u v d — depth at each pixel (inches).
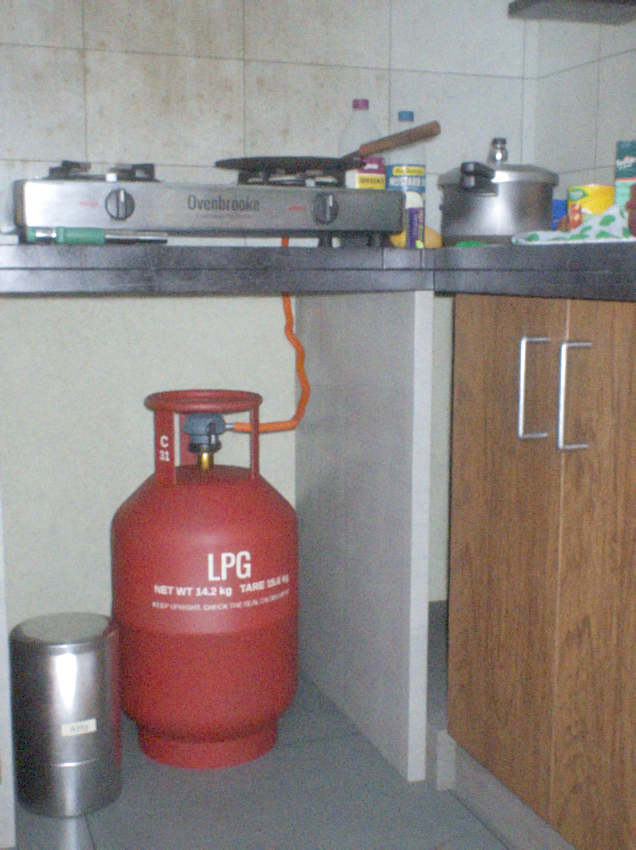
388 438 69.95
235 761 71.70
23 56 77.54
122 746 74.55
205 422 71.52
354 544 76.46
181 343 84.01
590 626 51.63
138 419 83.71
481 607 61.90
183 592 68.13
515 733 58.86
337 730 77.21
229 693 69.34
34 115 78.31
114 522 71.66
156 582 68.56
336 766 71.64
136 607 69.70
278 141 84.39
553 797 55.47
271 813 65.46
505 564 59.07
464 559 63.62
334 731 77.04
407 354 66.61
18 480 81.37
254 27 82.61
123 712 80.23
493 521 60.12
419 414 66.25
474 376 61.45
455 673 65.40
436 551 93.67
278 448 87.73
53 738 64.08
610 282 47.29
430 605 92.77
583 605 52.11
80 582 83.92
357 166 71.18
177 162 82.08
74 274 56.87
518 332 56.68
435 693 73.62
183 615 68.36
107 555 84.33
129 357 82.85
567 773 54.11
